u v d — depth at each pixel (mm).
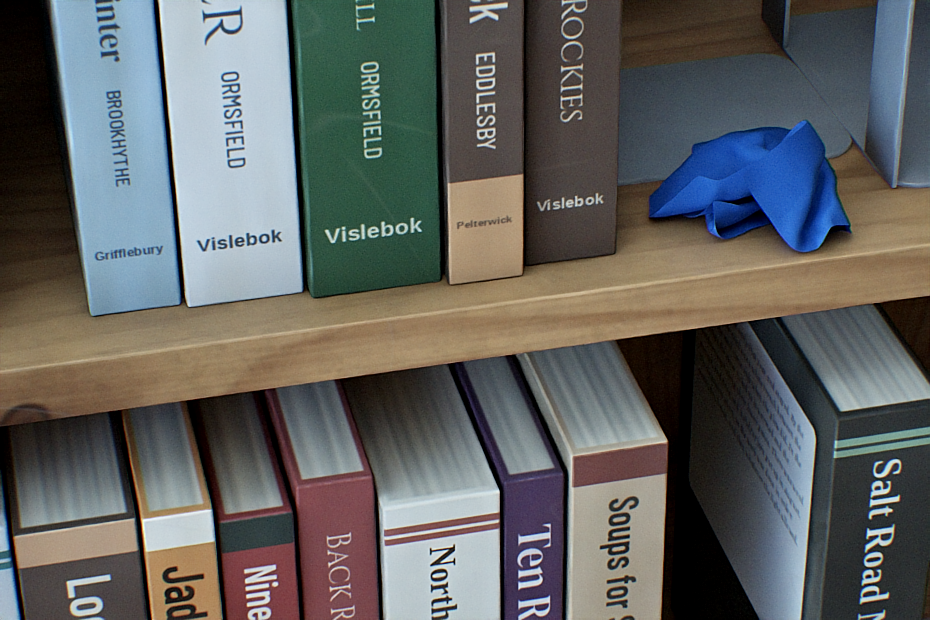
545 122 678
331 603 756
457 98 661
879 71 734
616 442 745
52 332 677
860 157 757
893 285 716
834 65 808
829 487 771
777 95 790
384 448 761
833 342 792
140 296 683
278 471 746
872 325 800
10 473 735
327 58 649
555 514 753
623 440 746
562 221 698
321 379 687
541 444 758
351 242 682
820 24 835
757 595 866
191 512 718
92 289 678
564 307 693
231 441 760
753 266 702
